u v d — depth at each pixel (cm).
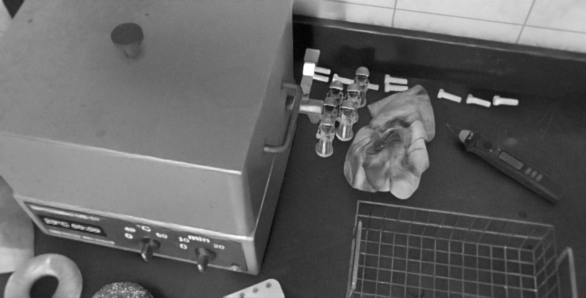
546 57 94.5
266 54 68.8
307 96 79.7
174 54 69.2
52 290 85.1
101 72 67.9
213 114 64.2
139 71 67.8
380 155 89.8
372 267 85.5
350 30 98.7
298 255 87.1
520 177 91.1
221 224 71.8
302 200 92.1
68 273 83.0
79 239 87.0
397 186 89.2
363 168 90.5
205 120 63.8
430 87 103.9
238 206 67.3
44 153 65.9
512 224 89.0
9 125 64.0
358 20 98.9
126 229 79.1
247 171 63.6
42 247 88.8
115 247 86.6
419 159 89.7
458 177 93.7
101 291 81.5
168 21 72.2
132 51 68.4
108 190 70.5
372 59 103.3
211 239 75.8
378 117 93.9
